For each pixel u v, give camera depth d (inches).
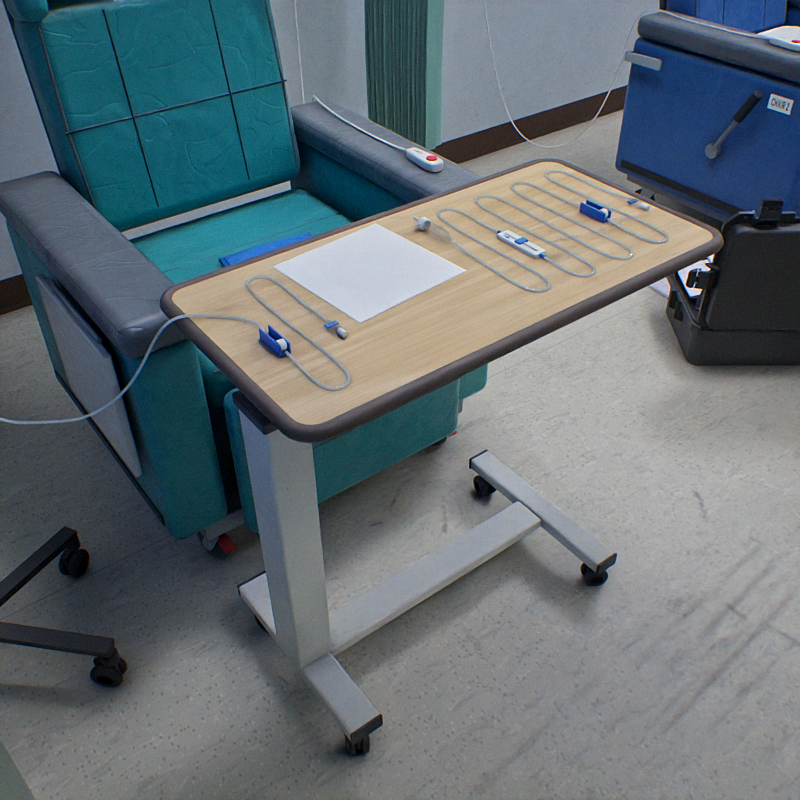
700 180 103.45
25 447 81.17
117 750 57.30
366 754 56.95
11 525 73.34
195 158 71.36
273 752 57.10
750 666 61.98
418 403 68.17
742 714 59.02
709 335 87.80
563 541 66.99
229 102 71.50
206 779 55.69
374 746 57.38
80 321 55.27
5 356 92.77
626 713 59.14
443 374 40.31
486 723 58.63
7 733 58.31
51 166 94.65
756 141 95.50
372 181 70.43
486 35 122.89
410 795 54.76
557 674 61.58
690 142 102.50
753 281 81.05
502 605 66.38
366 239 50.79
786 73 89.33
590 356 91.97
